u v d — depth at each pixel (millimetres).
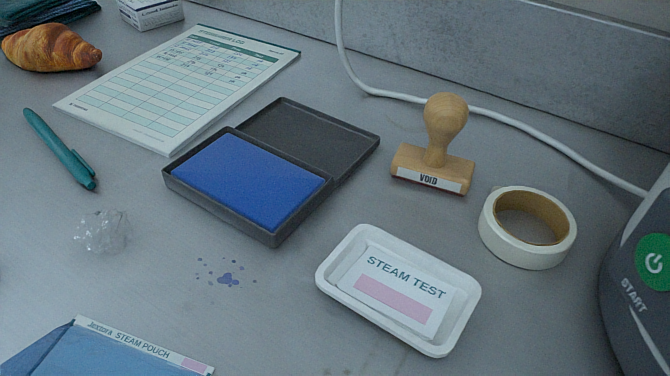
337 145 379
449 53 452
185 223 313
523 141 398
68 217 312
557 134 409
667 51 347
